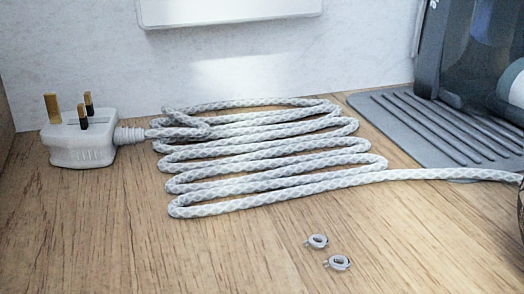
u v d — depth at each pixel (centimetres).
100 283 24.8
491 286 24.3
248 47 42.8
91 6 37.6
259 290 24.2
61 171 34.5
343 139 37.1
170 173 34.1
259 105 44.2
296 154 36.4
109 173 34.2
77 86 40.1
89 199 31.4
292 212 30.0
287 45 43.8
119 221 29.3
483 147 36.4
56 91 39.8
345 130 38.1
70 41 38.3
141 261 26.2
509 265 25.7
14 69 38.1
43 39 37.7
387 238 27.7
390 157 35.8
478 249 26.8
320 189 31.4
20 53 37.7
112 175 34.0
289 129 38.5
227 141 36.9
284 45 43.7
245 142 37.4
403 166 34.7
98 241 27.7
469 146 36.6
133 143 38.2
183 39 40.8
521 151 35.2
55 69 38.9
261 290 24.2
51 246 27.4
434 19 41.0
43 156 36.5
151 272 25.4
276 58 44.1
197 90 43.3
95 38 38.7
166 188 31.6
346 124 39.3
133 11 38.6
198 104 43.9
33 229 28.7
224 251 26.8
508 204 30.5
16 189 32.5
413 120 40.7
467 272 25.2
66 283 24.8
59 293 24.2
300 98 44.1
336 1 43.2
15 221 29.4
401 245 27.1
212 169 33.4
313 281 24.8
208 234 28.2
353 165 34.9
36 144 38.2
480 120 40.1
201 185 31.5
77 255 26.7
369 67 47.3
